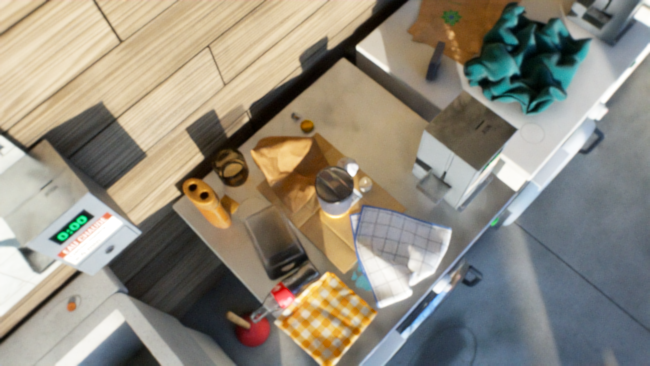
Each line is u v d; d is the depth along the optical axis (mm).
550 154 1157
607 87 1218
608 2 1196
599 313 1823
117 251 928
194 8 864
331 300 1052
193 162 1199
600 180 2029
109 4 728
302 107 1251
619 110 2151
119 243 914
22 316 1093
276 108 1324
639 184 2011
